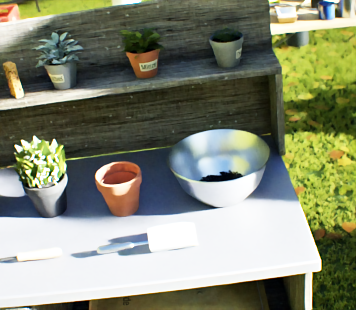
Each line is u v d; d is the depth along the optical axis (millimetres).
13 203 1731
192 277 1387
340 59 4361
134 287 1390
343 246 2692
